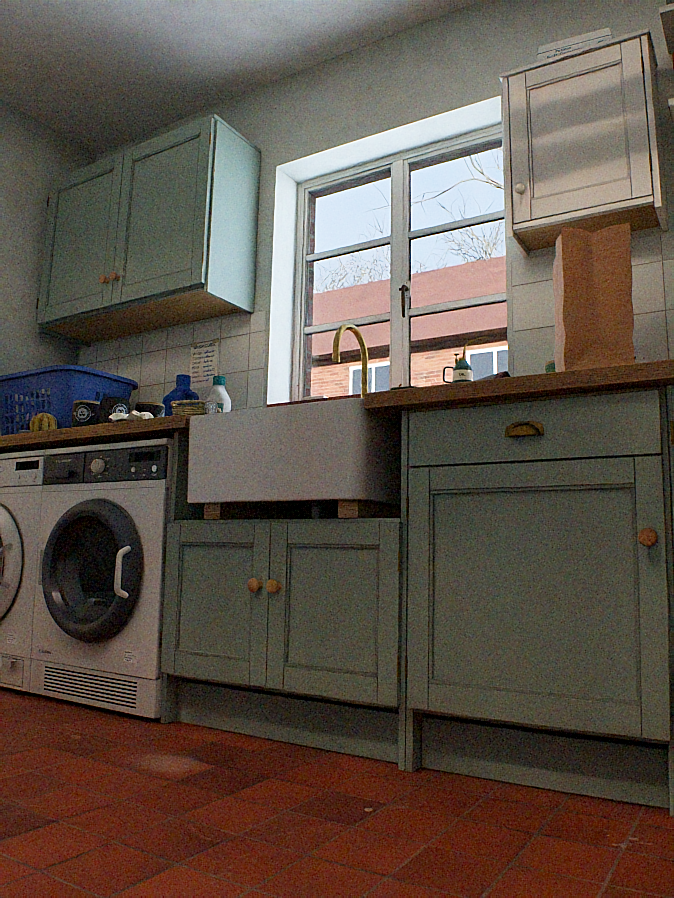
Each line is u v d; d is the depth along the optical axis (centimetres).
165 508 213.2
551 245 219.9
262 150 291.6
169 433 220.2
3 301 302.7
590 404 151.8
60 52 275.7
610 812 137.5
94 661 219.6
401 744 165.8
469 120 252.2
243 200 279.2
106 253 288.2
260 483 190.6
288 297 288.5
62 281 302.9
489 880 107.8
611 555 146.1
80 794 142.3
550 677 149.1
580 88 205.8
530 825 130.9
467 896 102.5
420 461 171.1
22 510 248.7
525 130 212.4
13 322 306.5
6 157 306.7
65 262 303.7
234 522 200.9
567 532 151.5
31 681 234.6
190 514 219.5
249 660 189.5
